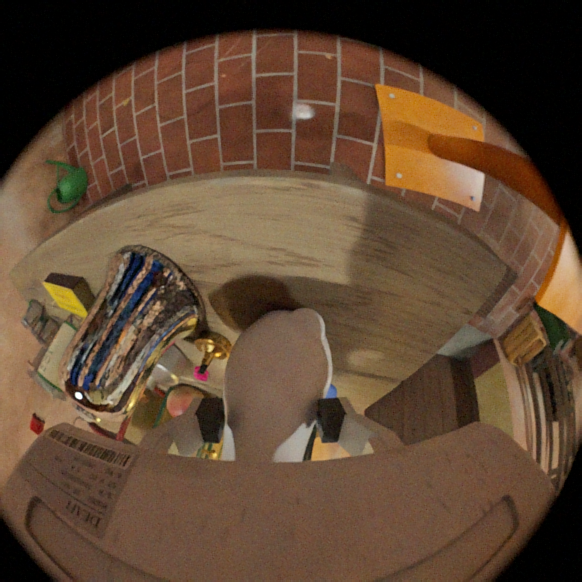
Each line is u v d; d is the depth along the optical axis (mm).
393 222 67
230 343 192
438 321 103
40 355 382
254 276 117
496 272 56
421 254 74
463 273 69
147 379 127
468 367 1028
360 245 83
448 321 99
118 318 100
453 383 1018
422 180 398
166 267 114
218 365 249
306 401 95
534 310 444
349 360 169
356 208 68
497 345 779
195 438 81
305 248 93
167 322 129
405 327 118
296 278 111
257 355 104
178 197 77
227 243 100
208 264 116
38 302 269
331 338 150
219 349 186
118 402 96
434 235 62
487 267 58
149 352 120
